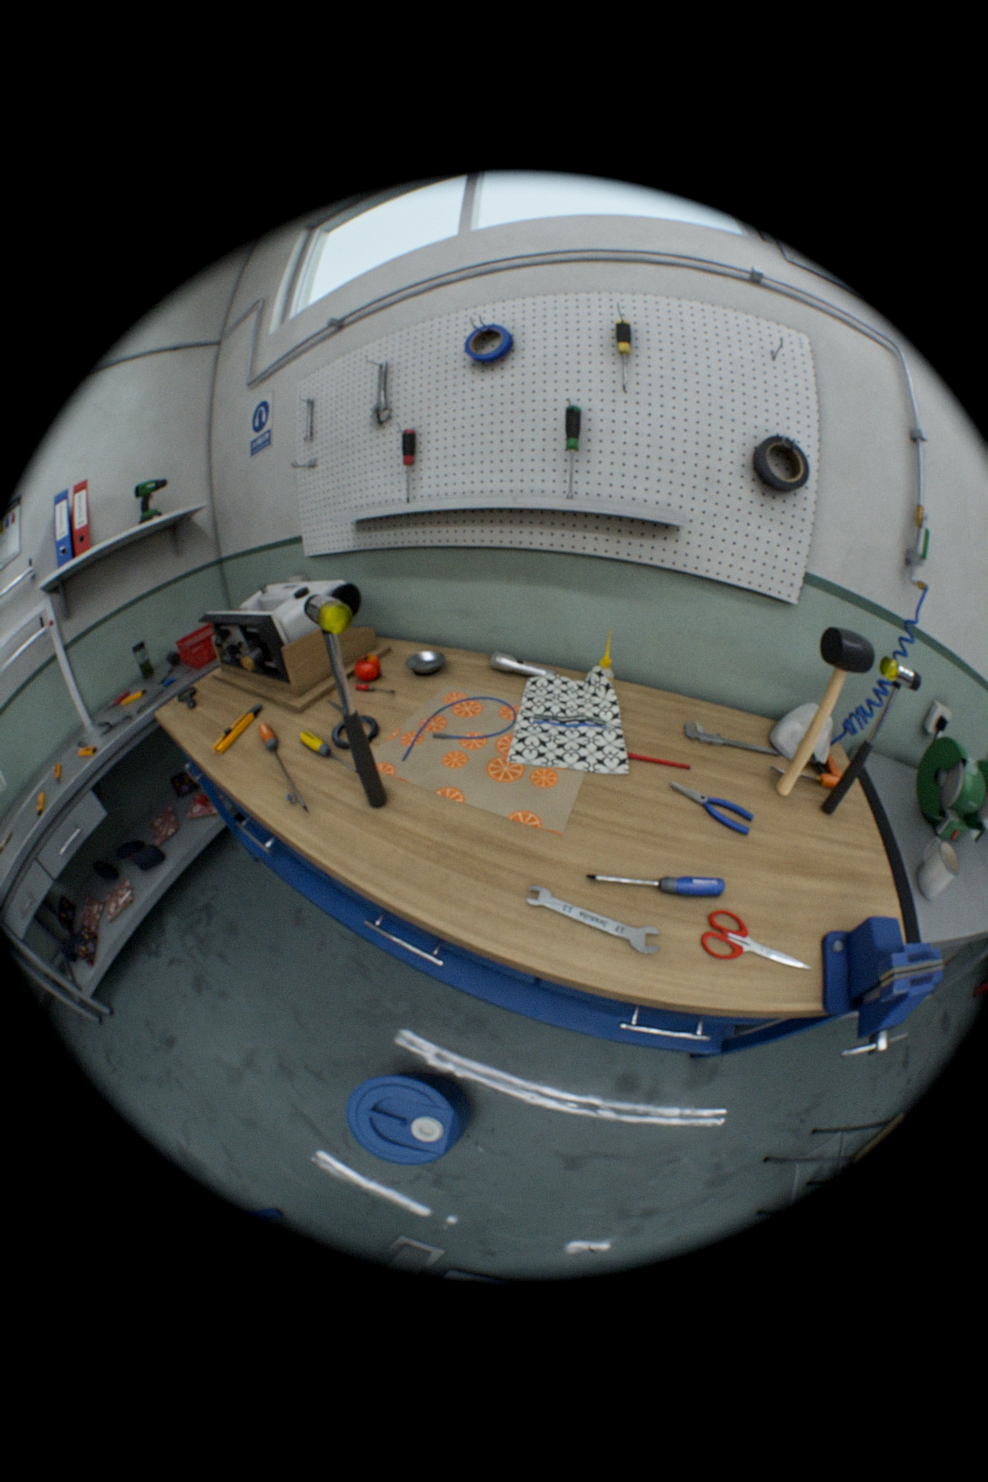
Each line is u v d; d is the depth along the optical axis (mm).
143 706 754
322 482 823
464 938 355
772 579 562
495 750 631
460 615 957
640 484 578
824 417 292
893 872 355
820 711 420
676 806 519
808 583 538
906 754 556
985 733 307
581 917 373
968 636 283
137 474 558
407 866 433
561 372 474
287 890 1143
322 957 944
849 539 428
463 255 258
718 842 455
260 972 829
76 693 566
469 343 447
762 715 754
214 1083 371
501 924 372
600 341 394
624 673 863
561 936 358
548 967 327
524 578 827
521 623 900
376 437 692
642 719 718
